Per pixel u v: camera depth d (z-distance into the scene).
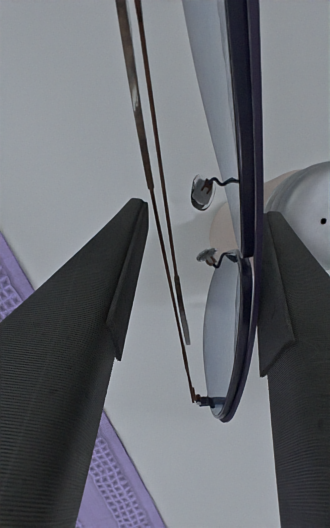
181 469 0.251
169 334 0.221
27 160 0.192
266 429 0.241
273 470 0.250
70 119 0.186
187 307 0.216
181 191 0.196
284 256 0.058
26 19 0.174
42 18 0.174
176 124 0.186
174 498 0.258
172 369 0.228
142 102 0.183
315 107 0.184
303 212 0.096
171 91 0.182
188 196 0.197
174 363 0.227
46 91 0.182
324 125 0.186
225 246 0.163
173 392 0.233
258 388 0.231
